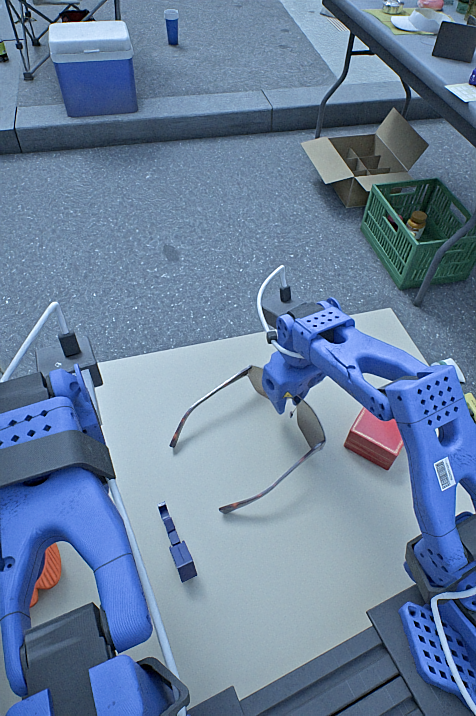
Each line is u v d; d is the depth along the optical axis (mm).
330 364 407
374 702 394
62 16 2688
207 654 446
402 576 494
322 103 2265
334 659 412
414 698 394
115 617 206
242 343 687
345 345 418
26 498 238
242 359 669
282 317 458
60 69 2234
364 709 391
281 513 532
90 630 202
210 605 472
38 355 360
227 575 490
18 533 227
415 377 367
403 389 330
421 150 2073
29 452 242
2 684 427
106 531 229
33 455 242
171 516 526
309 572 494
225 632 458
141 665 240
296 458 575
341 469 568
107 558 221
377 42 1678
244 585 484
